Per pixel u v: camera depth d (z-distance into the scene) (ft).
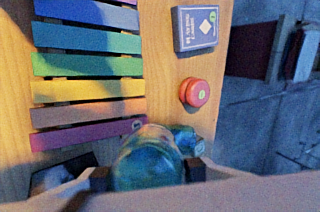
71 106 0.637
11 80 0.573
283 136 9.379
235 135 6.368
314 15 7.388
